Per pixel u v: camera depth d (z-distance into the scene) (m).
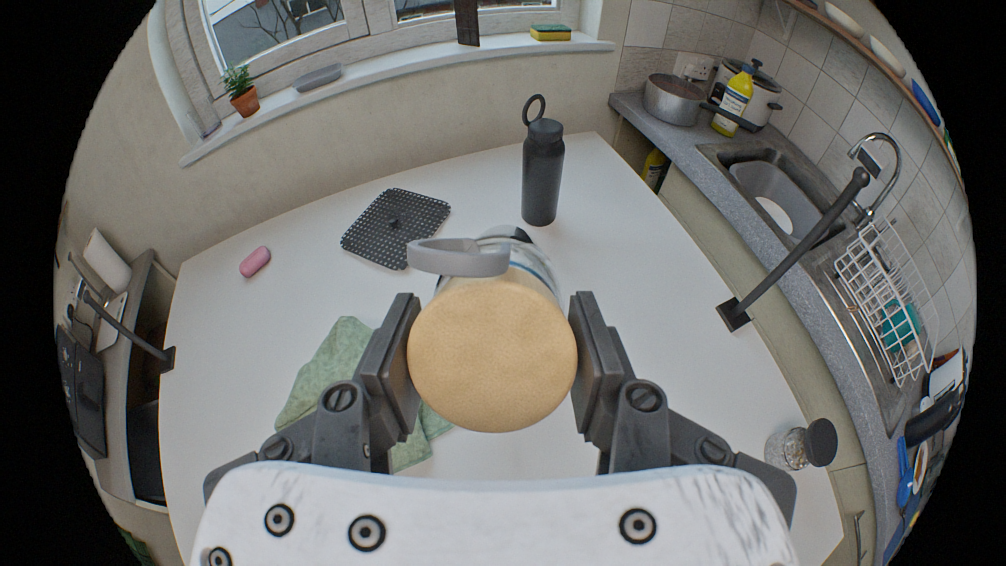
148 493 0.416
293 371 0.486
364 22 0.555
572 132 0.945
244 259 0.584
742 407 0.455
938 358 0.310
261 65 0.513
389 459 0.078
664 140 0.718
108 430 0.270
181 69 0.362
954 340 0.246
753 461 0.058
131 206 0.446
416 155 0.824
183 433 0.394
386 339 0.083
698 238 0.780
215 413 0.429
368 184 0.737
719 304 0.550
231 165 0.584
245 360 0.490
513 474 0.417
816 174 0.704
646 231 0.656
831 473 0.439
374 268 0.601
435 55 0.601
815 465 0.294
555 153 0.503
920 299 0.432
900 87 0.213
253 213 0.725
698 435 0.065
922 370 0.352
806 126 0.714
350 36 0.571
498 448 0.437
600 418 0.076
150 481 0.460
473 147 0.873
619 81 0.818
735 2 0.604
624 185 0.734
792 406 0.447
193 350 0.491
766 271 0.587
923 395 0.309
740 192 0.613
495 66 0.683
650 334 0.531
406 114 0.710
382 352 0.079
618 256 0.619
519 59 0.685
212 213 0.648
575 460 0.427
